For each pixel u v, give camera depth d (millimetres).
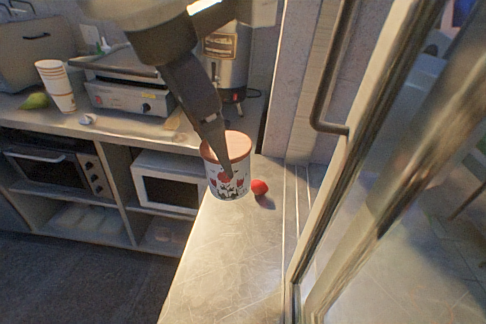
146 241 1397
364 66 530
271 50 1166
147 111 908
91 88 898
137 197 1212
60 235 1380
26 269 1345
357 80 551
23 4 1184
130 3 159
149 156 1053
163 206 1128
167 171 994
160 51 202
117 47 1027
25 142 1024
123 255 1455
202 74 209
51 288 1282
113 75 898
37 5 1178
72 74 999
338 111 603
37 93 899
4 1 1189
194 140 864
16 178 1211
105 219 1462
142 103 911
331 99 586
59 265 1375
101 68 796
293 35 510
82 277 1337
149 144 847
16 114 881
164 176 1003
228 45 821
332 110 604
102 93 905
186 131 905
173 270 1416
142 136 853
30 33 985
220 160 289
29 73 1001
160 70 249
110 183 1043
